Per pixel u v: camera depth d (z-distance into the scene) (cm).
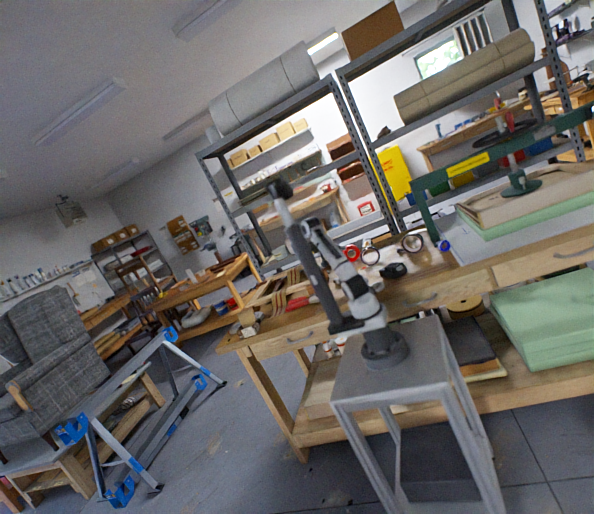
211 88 467.3
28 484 276.0
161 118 485.4
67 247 662.1
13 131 324.1
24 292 564.2
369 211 632.1
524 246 120.8
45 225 638.3
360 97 603.0
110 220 781.7
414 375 106.2
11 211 564.5
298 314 159.5
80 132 398.9
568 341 141.5
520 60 169.2
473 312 218.7
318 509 161.0
